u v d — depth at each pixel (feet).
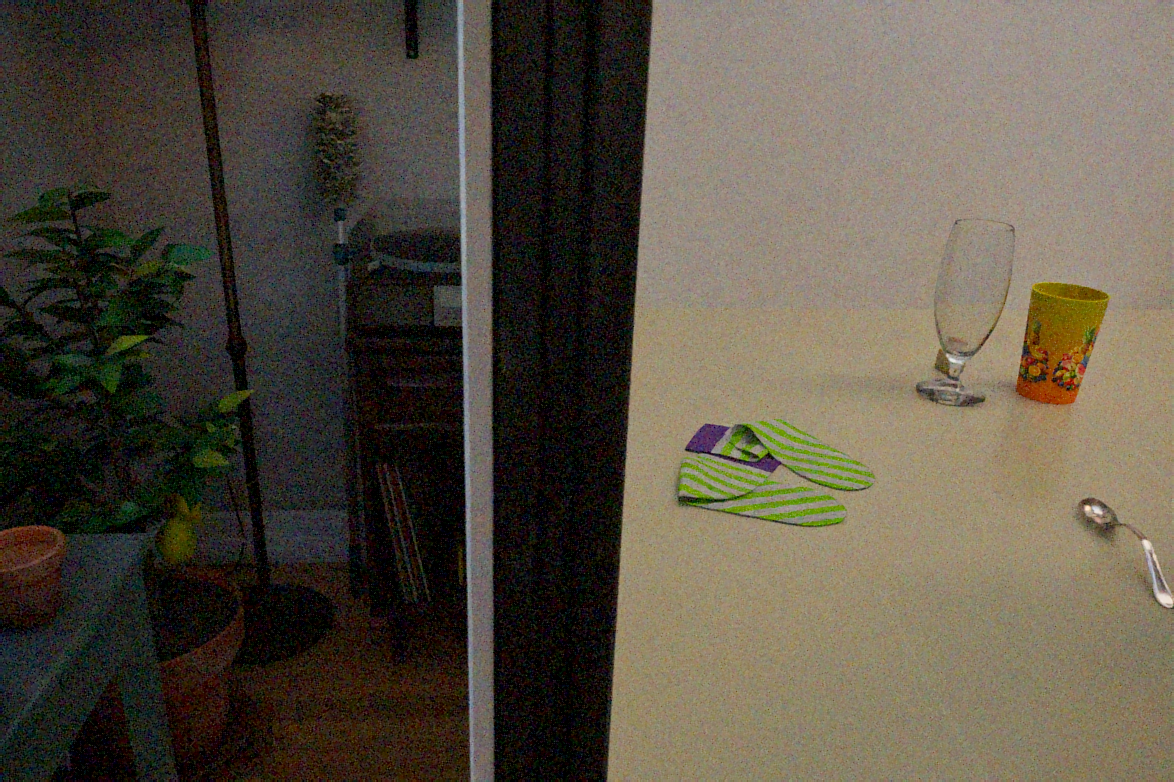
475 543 0.664
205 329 6.378
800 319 4.254
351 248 6.257
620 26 0.540
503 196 0.570
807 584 2.181
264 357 6.496
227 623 4.773
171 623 4.755
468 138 0.554
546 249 0.590
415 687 5.796
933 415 3.210
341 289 6.047
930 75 4.072
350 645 6.161
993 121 4.185
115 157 5.889
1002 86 4.128
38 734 2.887
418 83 5.890
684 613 2.052
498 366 0.614
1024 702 1.816
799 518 2.465
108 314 3.831
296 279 6.304
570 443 0.666
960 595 2.162
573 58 0.564
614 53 0.545
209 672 4.551
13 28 4.784
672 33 3.878
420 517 5.911
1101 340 4.125
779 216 4.242
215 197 5.174
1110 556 2.356
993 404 3.332
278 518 6.944
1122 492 2.703
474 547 0.665
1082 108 4.210
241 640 4.806
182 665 4.406
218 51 5.707
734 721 1.734
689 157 4.089
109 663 3.408
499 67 0.541
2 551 3.114
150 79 5.732
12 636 3.011
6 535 3.119
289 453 6.799
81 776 4.746
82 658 3.189
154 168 5.937
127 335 4.152
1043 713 1.788
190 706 4.610
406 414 5.164
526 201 0.573
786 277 4.362
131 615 3.603
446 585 5.978
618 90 0.554
